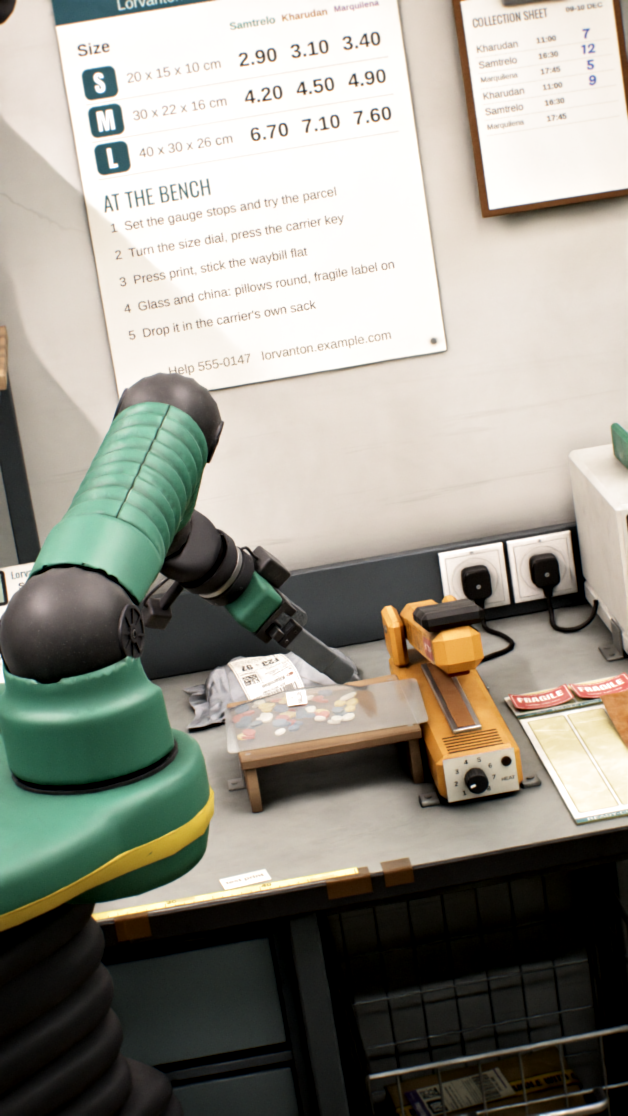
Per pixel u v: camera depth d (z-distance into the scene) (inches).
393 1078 140.34
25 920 74.44
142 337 127.28
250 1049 109.29
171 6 122.98
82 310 126.74
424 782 112.46
